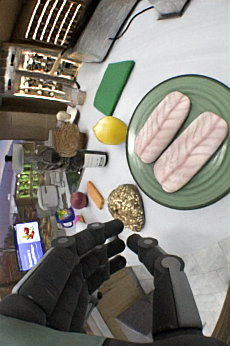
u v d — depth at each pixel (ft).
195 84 0.361
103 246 0.313
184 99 0.396
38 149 1.746
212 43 0.244
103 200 1.137
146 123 0.597
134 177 0.715
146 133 0.572
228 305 0.946
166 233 0.598
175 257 0.215
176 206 0.493
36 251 4.090
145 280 4.493
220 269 2.030
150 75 0.600
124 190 0.754
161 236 0.626
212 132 0.326
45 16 2.816
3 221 4.558
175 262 0.194
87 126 1.467
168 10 0.275
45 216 6.216
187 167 0.421
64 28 4.336
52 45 5.198
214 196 0.355
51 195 3.782
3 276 2.824
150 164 0.650
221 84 0.267
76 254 0.210
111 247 0.317
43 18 2.731
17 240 3.907
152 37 0.501
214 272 2.152
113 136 0.695
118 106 0.902
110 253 0.304
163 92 0.506
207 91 0.332
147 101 0.593
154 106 0.581
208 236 0.405
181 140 0.458
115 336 2.270
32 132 9.222
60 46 5.258
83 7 2.978
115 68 0.842
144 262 0.252
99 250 0.292
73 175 2.057
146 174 0.665
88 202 1.532
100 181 1.210
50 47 5.267
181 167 0.444
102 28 0.675
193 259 2.805
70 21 3.838
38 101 8.651
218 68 0.281
